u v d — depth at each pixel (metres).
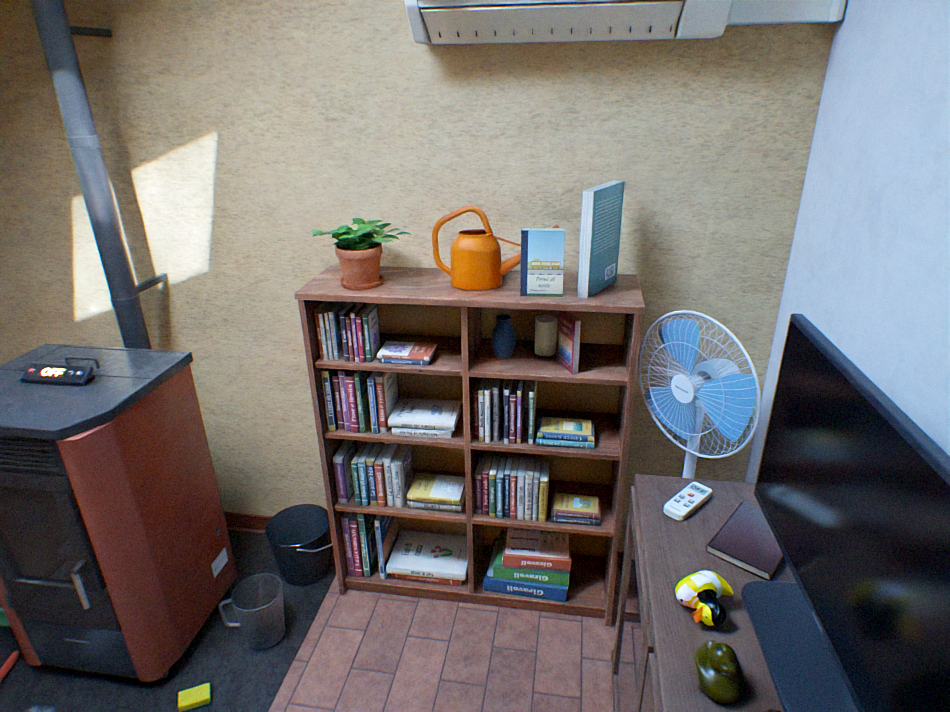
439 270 2.006
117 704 1.925
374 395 1.983
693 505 1.406
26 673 2.030
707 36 1.577
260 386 2.365
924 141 1.160
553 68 1.754
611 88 1.752
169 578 1.929
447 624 2.191
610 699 1.921
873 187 1.353
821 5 1.545
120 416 1.682
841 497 0.968
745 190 1.806
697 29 1.539
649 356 2.064
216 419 2.464
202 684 1.984
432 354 1.939
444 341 2.080
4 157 2.141
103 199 1.880
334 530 2.192
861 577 0.902
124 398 1.692
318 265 2.120
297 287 2.167
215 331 2.295
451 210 1.968
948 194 1.076
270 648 2.105
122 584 1.770
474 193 1.935
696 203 1.842
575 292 1.787
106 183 1.879
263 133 1.963
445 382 2.198
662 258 1.925
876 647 0.857
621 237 1.918
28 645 1.952
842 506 0.964
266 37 1.843
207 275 2.204
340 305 1.948
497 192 1.922
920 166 1.169
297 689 1.968
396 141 1.907
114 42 1.920
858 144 1.438
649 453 2.216
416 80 1.825
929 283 1.119
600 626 2.174
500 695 1.939
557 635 2.142
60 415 1.610
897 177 1.252
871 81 1.389
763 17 1.575
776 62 1.663
